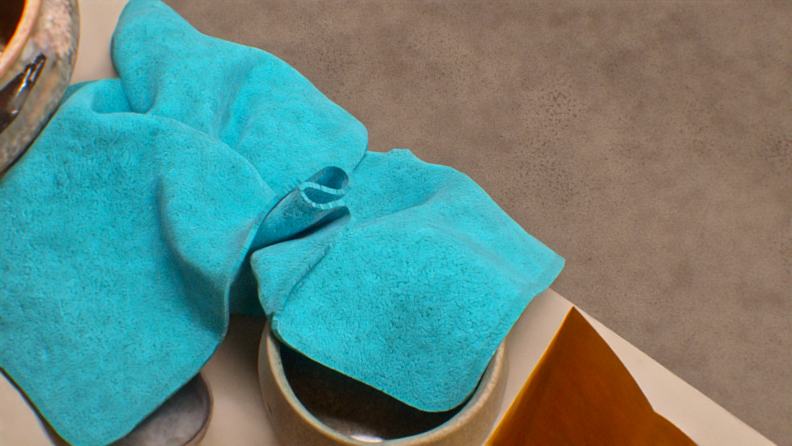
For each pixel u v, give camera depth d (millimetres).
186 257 706
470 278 691
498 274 698
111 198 737
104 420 706
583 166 1810
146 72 759
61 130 724
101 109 760
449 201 737
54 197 730
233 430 726
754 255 1775
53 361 722
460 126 1824
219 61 766
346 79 1843
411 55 1858
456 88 1843
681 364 1722
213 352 717
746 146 1827
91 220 736
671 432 509
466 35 1871
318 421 671
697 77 1860
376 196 770
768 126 1839
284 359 720
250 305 742
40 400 721
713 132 1833
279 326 679
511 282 699
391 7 1882
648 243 1776
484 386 676
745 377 1718
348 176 719
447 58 1858
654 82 1856
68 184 730
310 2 1881
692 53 1873
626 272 1761
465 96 1839
